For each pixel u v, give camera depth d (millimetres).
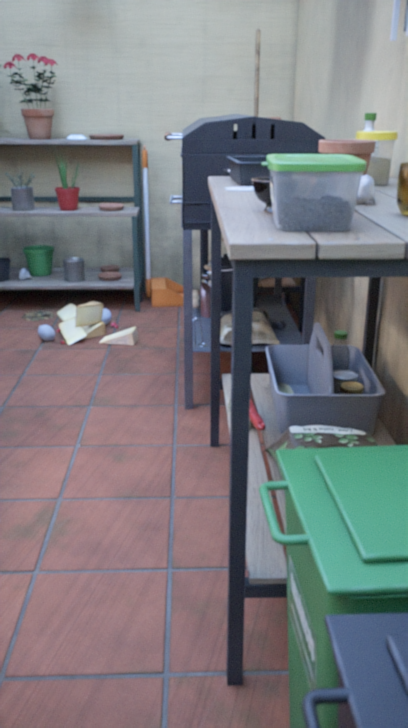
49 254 3535
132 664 1264
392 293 1832
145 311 3454
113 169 3592
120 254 3754
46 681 1227
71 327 3030
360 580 704
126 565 1535
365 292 2109
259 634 1337
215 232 1836
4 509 1749
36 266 3530
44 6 3314
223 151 2027
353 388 1663
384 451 969
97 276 3566
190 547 1598
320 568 724
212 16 3349
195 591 1454
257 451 1556
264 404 1804
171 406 2353
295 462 937
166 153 3571
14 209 3292
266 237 961
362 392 1664
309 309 2211
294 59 3428
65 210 3298
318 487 876
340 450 971
